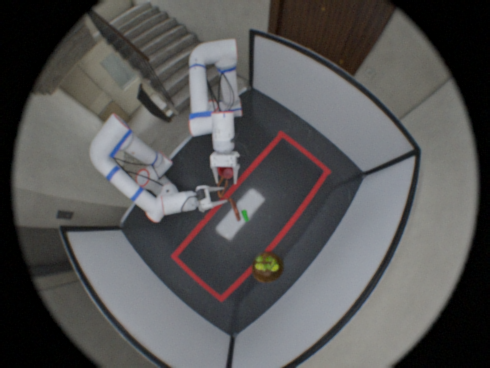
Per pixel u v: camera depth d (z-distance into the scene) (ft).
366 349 0.629
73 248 1.397
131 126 12.497
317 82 2.419
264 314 2.655
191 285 2.866
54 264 2.156
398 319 0.617
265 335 1.959
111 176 1.553
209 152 3.501
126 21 3.801
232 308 2.741
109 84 8.253
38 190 1.264
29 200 1.000
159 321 1.778
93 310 2.934
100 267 1.712
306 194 3.260
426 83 1.421
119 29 3.638
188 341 1.745
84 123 5.683
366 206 2.517
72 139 3.711
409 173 1.658
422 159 1.593
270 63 2.760
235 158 1.845
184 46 5.862
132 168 6.239
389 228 1.565
